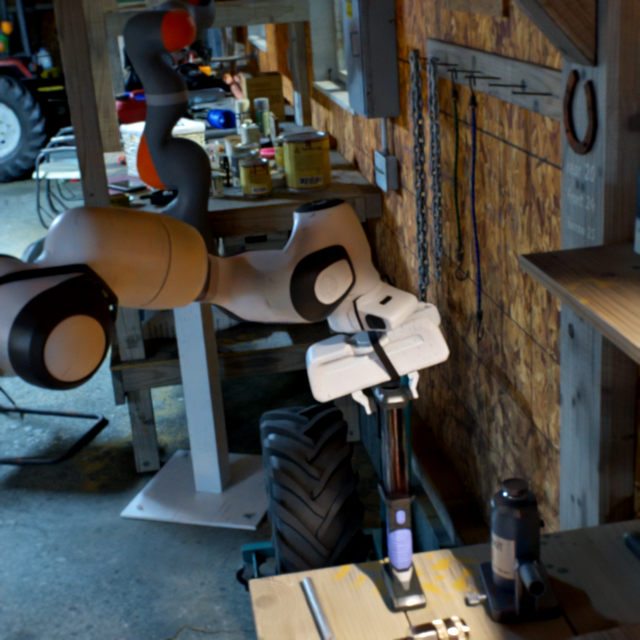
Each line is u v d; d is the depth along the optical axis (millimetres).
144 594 3190
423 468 3188
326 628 1508
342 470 2578
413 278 3379
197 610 3092
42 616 3119
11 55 9494
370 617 1552
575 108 1727
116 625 3050
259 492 3723
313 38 4938
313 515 2520
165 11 3216
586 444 1859
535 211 2156
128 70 6484
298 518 2520
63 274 1034
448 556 1691
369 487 3725
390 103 3263
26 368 996
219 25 4842
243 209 3655
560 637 1476
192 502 3688
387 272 3798
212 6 3567
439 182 2572
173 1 3385
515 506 1509
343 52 4938
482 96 2420
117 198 3674
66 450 4136
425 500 3156
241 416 4383
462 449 3004
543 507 2334
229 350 3840
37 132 9581
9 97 9454
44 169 7824
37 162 7622
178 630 3006
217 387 3676
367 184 3867
